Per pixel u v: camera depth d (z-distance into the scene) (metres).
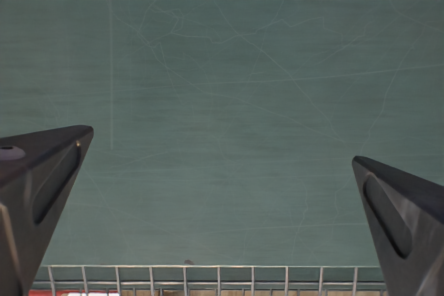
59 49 0.207
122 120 0.218
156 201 0.232
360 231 0.235
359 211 0.231
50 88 0.214
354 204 0.230
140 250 0.242
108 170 0.227
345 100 0.212
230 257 0.243
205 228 0.237
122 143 0.222
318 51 0.205
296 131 0.218
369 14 0.199
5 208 0.056
